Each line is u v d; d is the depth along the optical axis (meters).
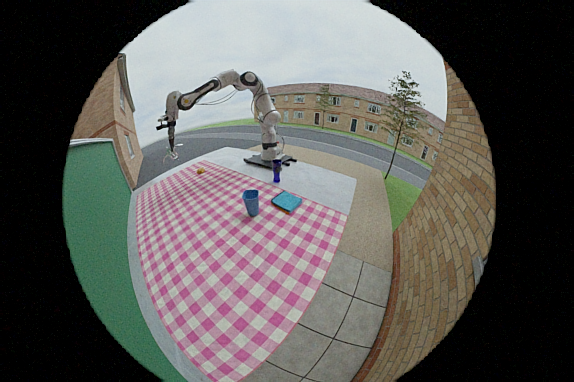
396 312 0.453
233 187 0.691
